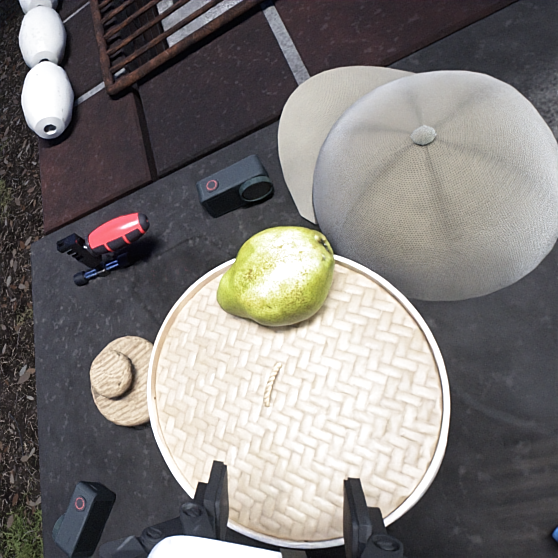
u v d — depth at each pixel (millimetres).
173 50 634
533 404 299
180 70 645
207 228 531
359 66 450
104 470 516
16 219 1573
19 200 1588
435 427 270
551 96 346
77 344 602
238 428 345
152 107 658
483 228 303
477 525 299
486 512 298
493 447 307
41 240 717
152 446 488
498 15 390
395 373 292
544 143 296
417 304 370
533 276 322
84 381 575
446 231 313
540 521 276
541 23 364
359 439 292
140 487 481
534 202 292
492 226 300
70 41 853
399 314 303
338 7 513
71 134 760
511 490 293
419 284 353
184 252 541
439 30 429
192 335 399
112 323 576
